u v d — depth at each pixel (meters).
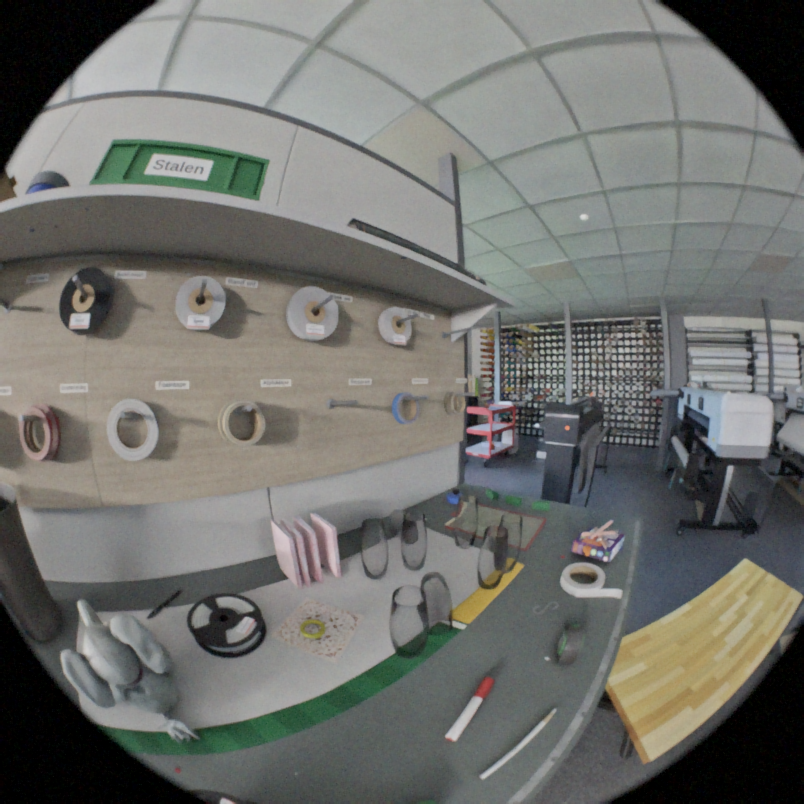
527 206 1.728
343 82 0.709
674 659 0.302
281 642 0.360
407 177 1.016
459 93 0.790
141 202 0.247
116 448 0.360
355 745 0.157
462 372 1.258
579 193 1.418
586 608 0.416
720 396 1.240
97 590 0.243
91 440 0.333
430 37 0.467
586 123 0.786
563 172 1.251
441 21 0.375
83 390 0.321
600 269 2.652
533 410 5.883
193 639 0.284
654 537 1.629
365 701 0.252
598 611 0.393
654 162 0.833
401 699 0.261
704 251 1.469
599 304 4.056
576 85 0.564
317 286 0.752
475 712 0.222
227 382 0.589
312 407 0.758
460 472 1.311
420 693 0.274
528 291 3.864
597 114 0.694
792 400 1.055
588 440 2.733
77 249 0.251
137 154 0.203
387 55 0.570
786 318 1.559
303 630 0.398
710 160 0.521
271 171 0.619
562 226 1.926
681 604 0.789
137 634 0.134
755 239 0.805
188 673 0.196
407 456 1.060
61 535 0.222
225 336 0.580
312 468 0.758
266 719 0.169
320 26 0.363
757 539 0.775
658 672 0.294
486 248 2.572
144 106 0.239
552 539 0.744
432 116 0.958
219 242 0.469
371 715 0.223
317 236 0.520
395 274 0.775
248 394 0.629
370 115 0.950
